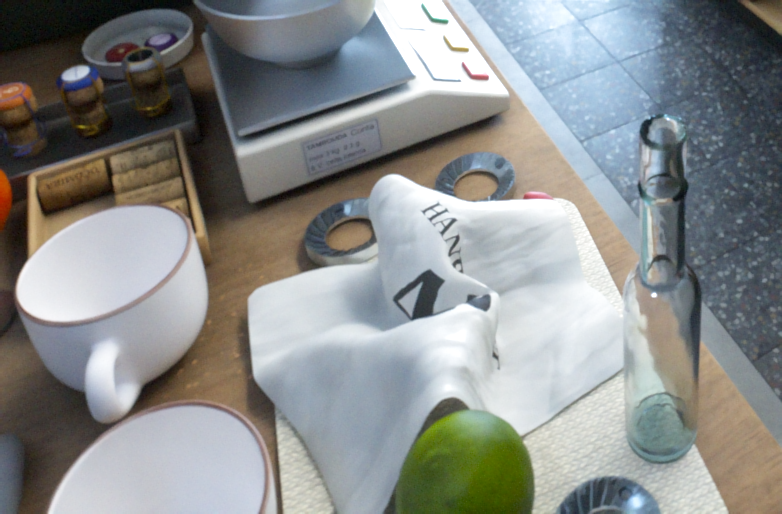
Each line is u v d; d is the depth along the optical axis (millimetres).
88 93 729
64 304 567
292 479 508
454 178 719
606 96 2426
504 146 762
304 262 648
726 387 572
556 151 759
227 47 754
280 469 513
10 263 638
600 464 521
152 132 730
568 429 539
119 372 527
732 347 1756
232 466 476
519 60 2555
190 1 935
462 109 758
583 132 2294
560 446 530
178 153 731
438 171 733
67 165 686
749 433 546
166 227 589
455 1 2815
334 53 747
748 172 2186
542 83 2466
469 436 447
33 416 540
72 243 568
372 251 646
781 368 1719
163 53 828
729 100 2428
